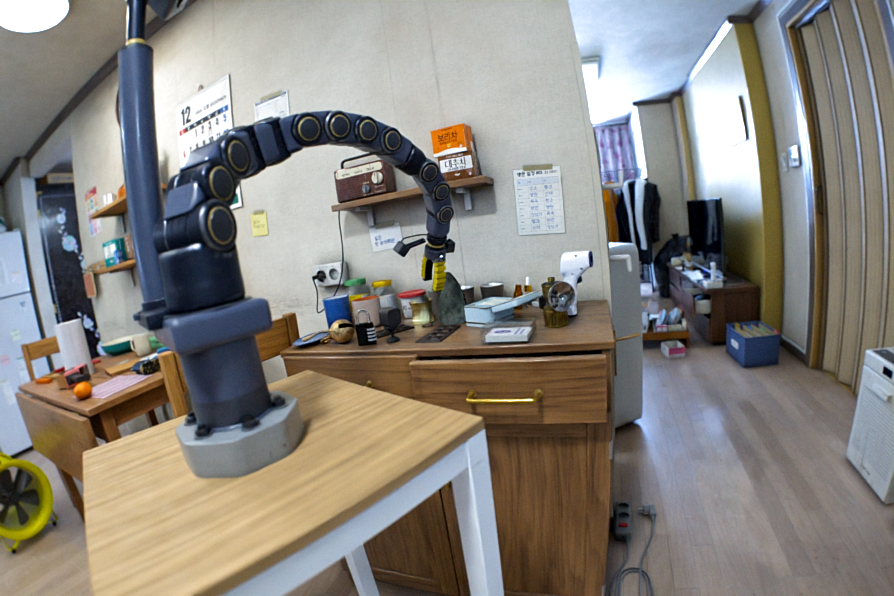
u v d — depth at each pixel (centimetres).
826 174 165.4
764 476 124.1
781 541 92.7
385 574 106.1
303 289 141.6
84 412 91.0
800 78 162.0
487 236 115.5
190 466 41.4
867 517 84.5
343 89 120.0
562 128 101.9
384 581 114.4
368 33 113.0
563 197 106.0
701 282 271.5
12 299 213.2
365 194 116.7
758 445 143.5
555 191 106.2
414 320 110.7
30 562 106.3
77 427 90.9
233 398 42.8
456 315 103.1
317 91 123.1
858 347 150.4
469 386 78.0
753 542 96.9
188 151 148.2
